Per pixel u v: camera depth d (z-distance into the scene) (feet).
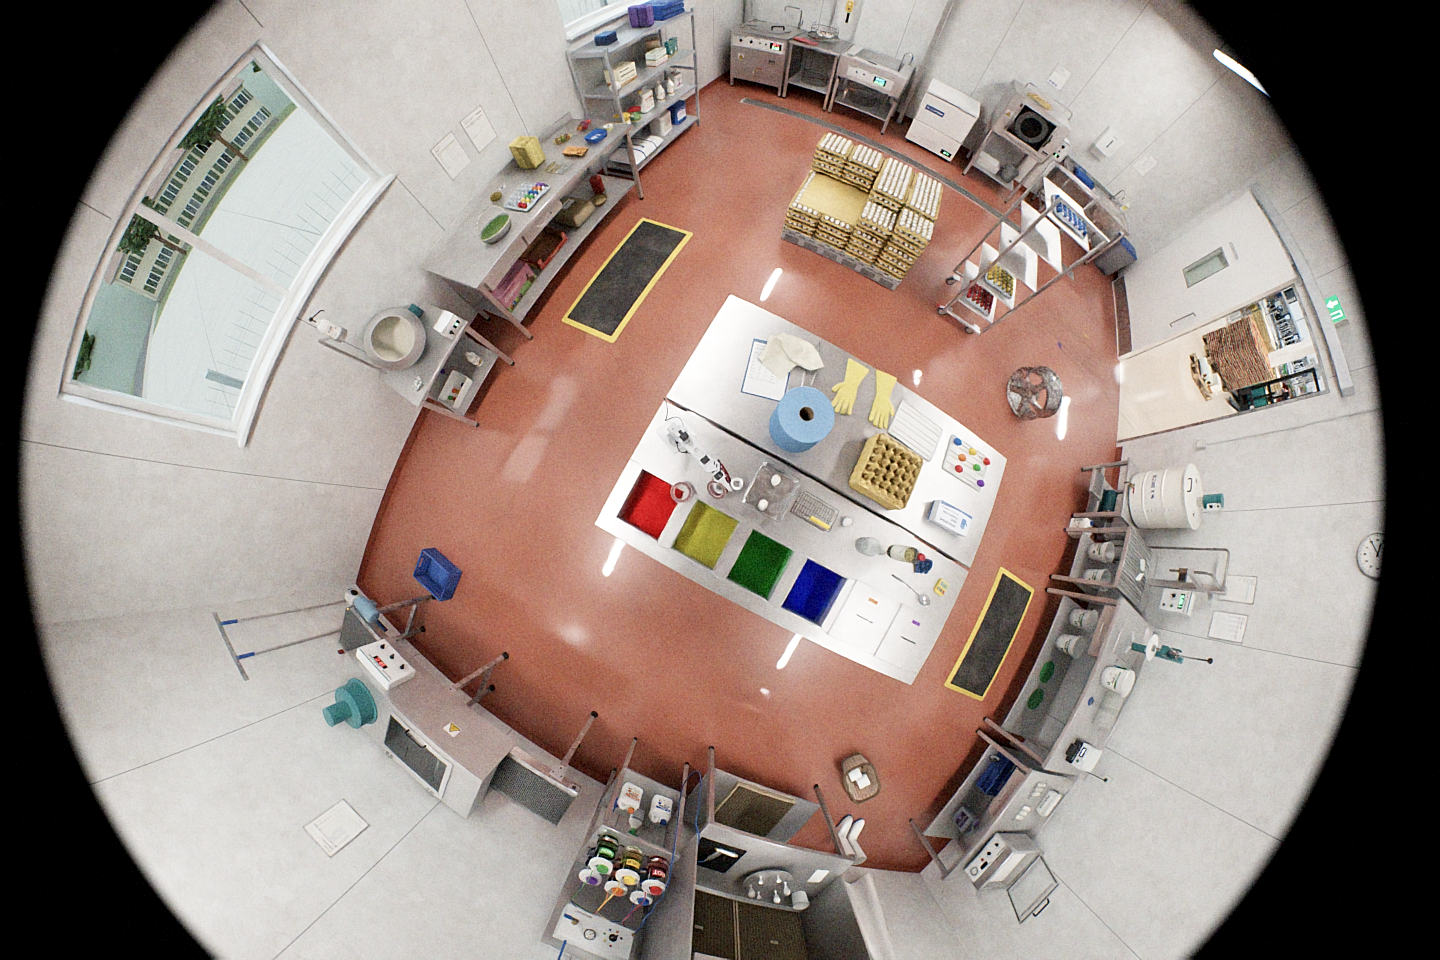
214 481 3.003
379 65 2.017
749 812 6.481
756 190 9.233
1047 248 4.681
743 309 5.674
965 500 5.190
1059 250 4.675
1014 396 8.096
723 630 7.904
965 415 8.225
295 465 5.023
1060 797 4.178
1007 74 4.950
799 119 9.729
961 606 7.688
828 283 8.754
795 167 9.344
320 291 4.042
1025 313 8.513
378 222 4.398
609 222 9.259
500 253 6.069
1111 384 8.121
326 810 2.321
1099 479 6.764
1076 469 7.889
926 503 5.217
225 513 3.369
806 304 8.696
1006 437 8.111
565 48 4.653
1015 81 4.806
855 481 5.004
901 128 9.656
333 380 5.319
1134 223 5.954
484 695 7.383
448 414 7.353
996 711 7.226
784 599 5.141
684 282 8.884
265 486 4.320
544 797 4.904
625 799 5.657
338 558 7.104
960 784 6.976
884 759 7.290
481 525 8.373
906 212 6.446
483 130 4.975
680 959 2.170
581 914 3.053
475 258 6.099
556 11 3.534
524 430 8.594
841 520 5.248
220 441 2.987
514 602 8.130
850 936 2.885
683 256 8.989
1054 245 4.691
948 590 5.042
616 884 3.668
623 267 8.980
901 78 6.705
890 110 8.287
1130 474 5.822
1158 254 5.533
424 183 4.752
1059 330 8.414
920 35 5.468
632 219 9.235
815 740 7.476
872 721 7.461
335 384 5.415
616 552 8.184
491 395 8.751
